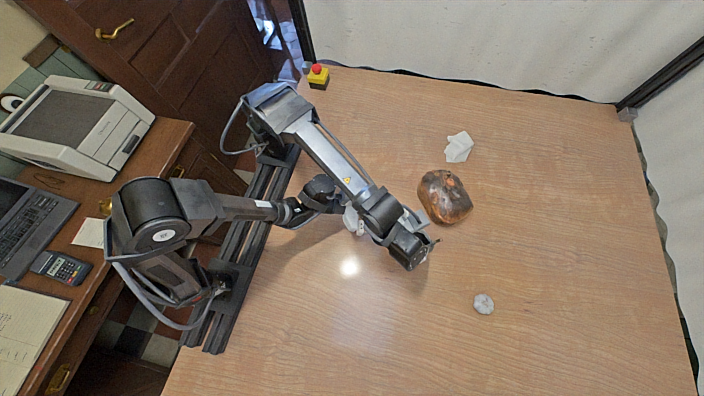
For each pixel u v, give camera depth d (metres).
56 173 1.002
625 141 0.833
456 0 0.723
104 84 0.915
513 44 0.807
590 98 0.904
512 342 0.606
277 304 0.656
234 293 0.627
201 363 0.606
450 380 0.579
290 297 0.663
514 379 0.576
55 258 0.825
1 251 0.854
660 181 0.744
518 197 0.761
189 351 0.617
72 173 0.953
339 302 0.654
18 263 0.836
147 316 1.470
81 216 0.920
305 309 0.650
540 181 0.781
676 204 0.683
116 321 1.463
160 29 1.149
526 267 0.677
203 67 1.419
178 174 1.107
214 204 0.360
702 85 0.675
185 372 0.599
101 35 0.924
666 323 0.612
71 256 0.853
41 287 0.819
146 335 1.429
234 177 1.508
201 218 0.327
